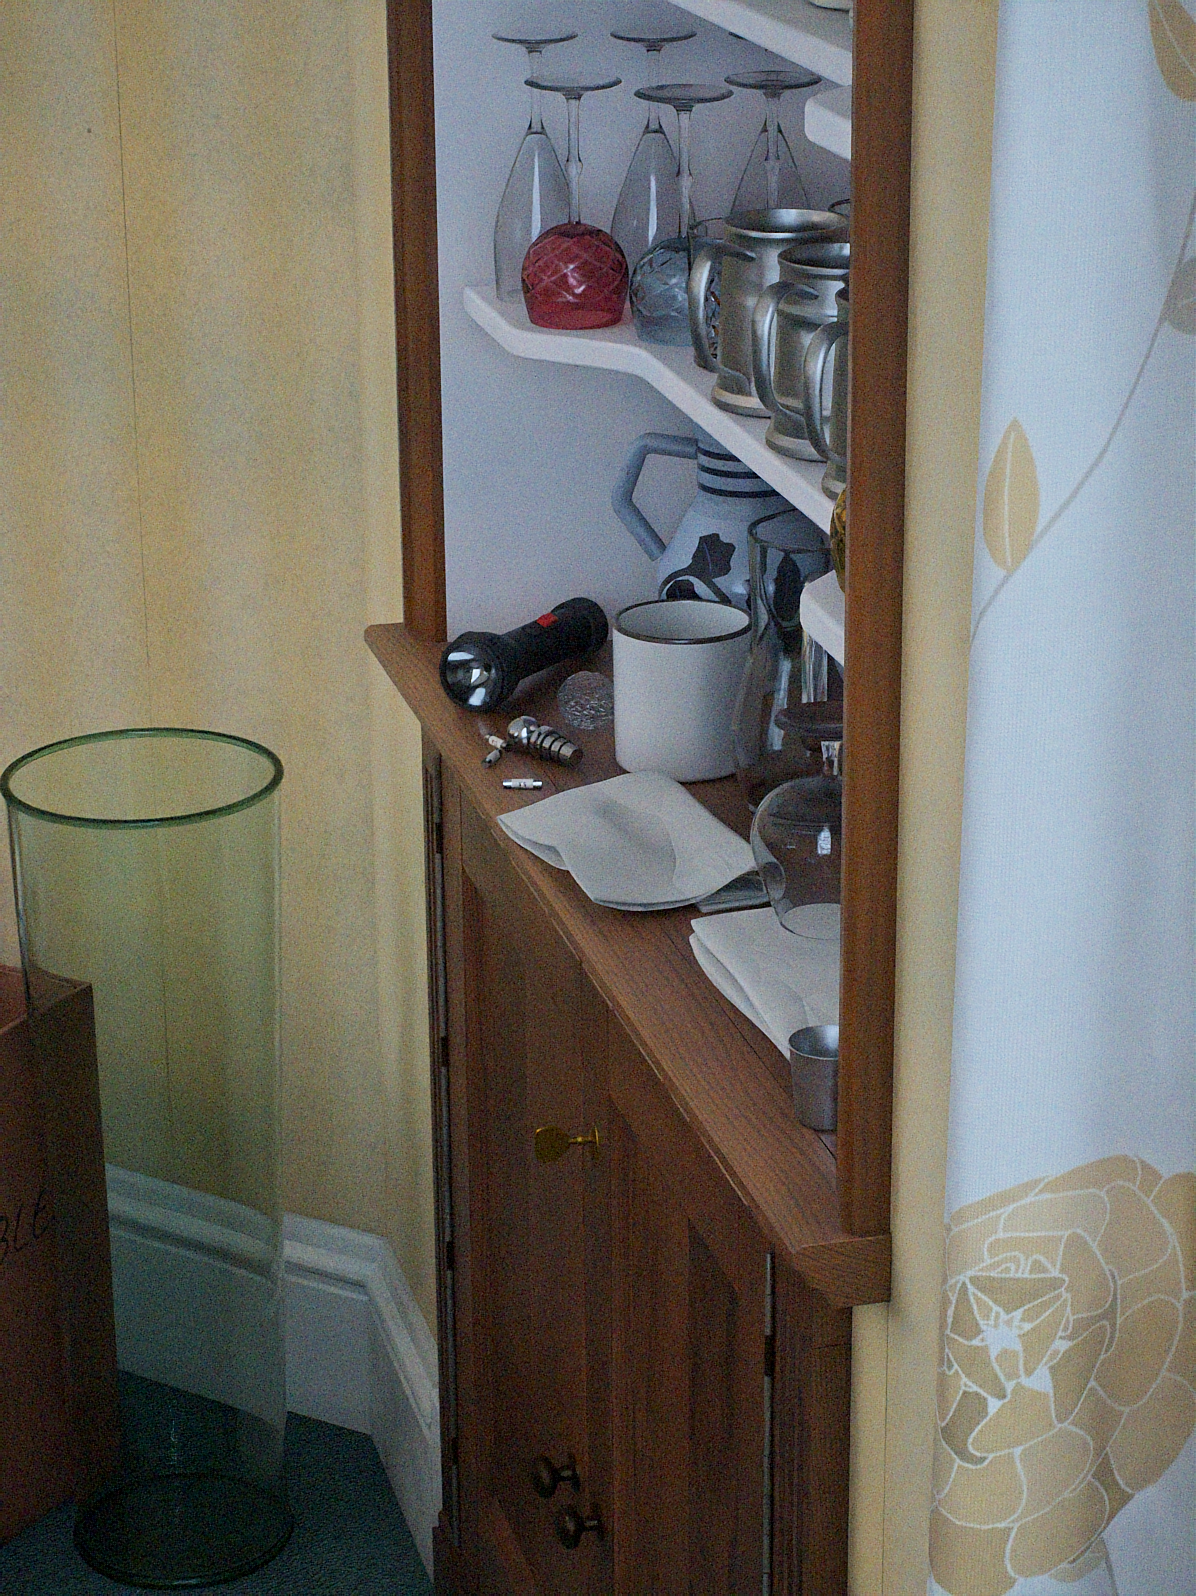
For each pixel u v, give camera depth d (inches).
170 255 120.53
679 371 94.91
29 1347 122.93
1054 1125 52.95
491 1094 106.84
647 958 85.73
